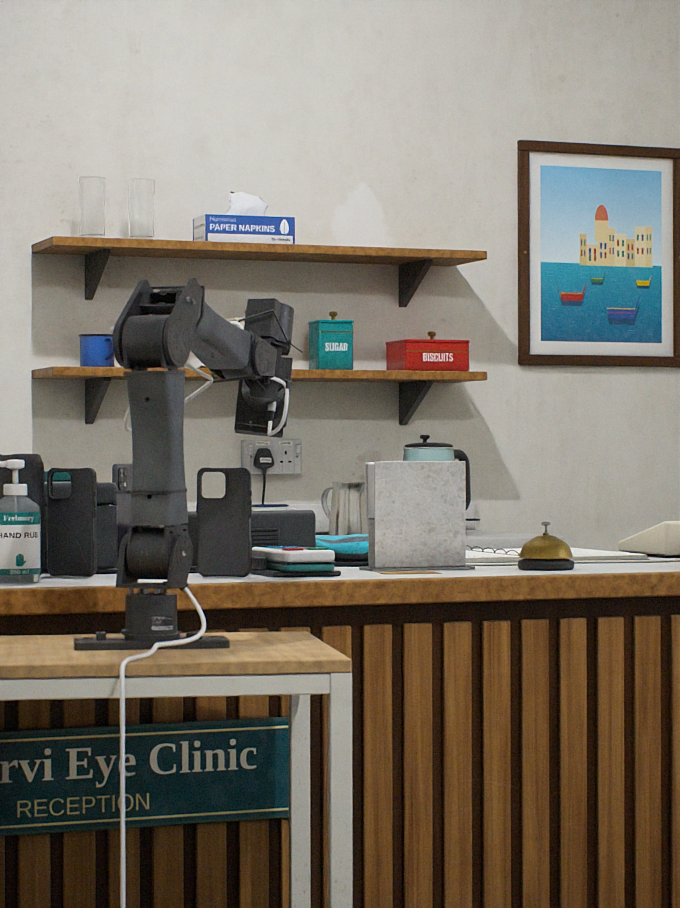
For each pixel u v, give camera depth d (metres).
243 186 5.345
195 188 5.300
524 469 5.618
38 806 2.872
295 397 5.392
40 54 5.163
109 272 5.223
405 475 3.257
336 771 2.498
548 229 5.634
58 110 5.179
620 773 3.192
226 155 5.329
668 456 5.769
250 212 5.228
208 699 2.965
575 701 3.166
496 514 5.589
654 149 5.734
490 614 3.129
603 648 3.182
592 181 5.680
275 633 2.861
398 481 3.253
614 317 5.703
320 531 5.398
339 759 2.498
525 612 3.149
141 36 5.252
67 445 5.185
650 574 3.184
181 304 2.662
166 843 2.943
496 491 5.589
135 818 2.919
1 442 5.128
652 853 3.211
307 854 2.869
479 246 5.573
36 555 2.958
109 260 5.223
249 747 2.977
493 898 3.118
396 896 3.076
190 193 5.296
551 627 3.164
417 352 5.304
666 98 5.770
